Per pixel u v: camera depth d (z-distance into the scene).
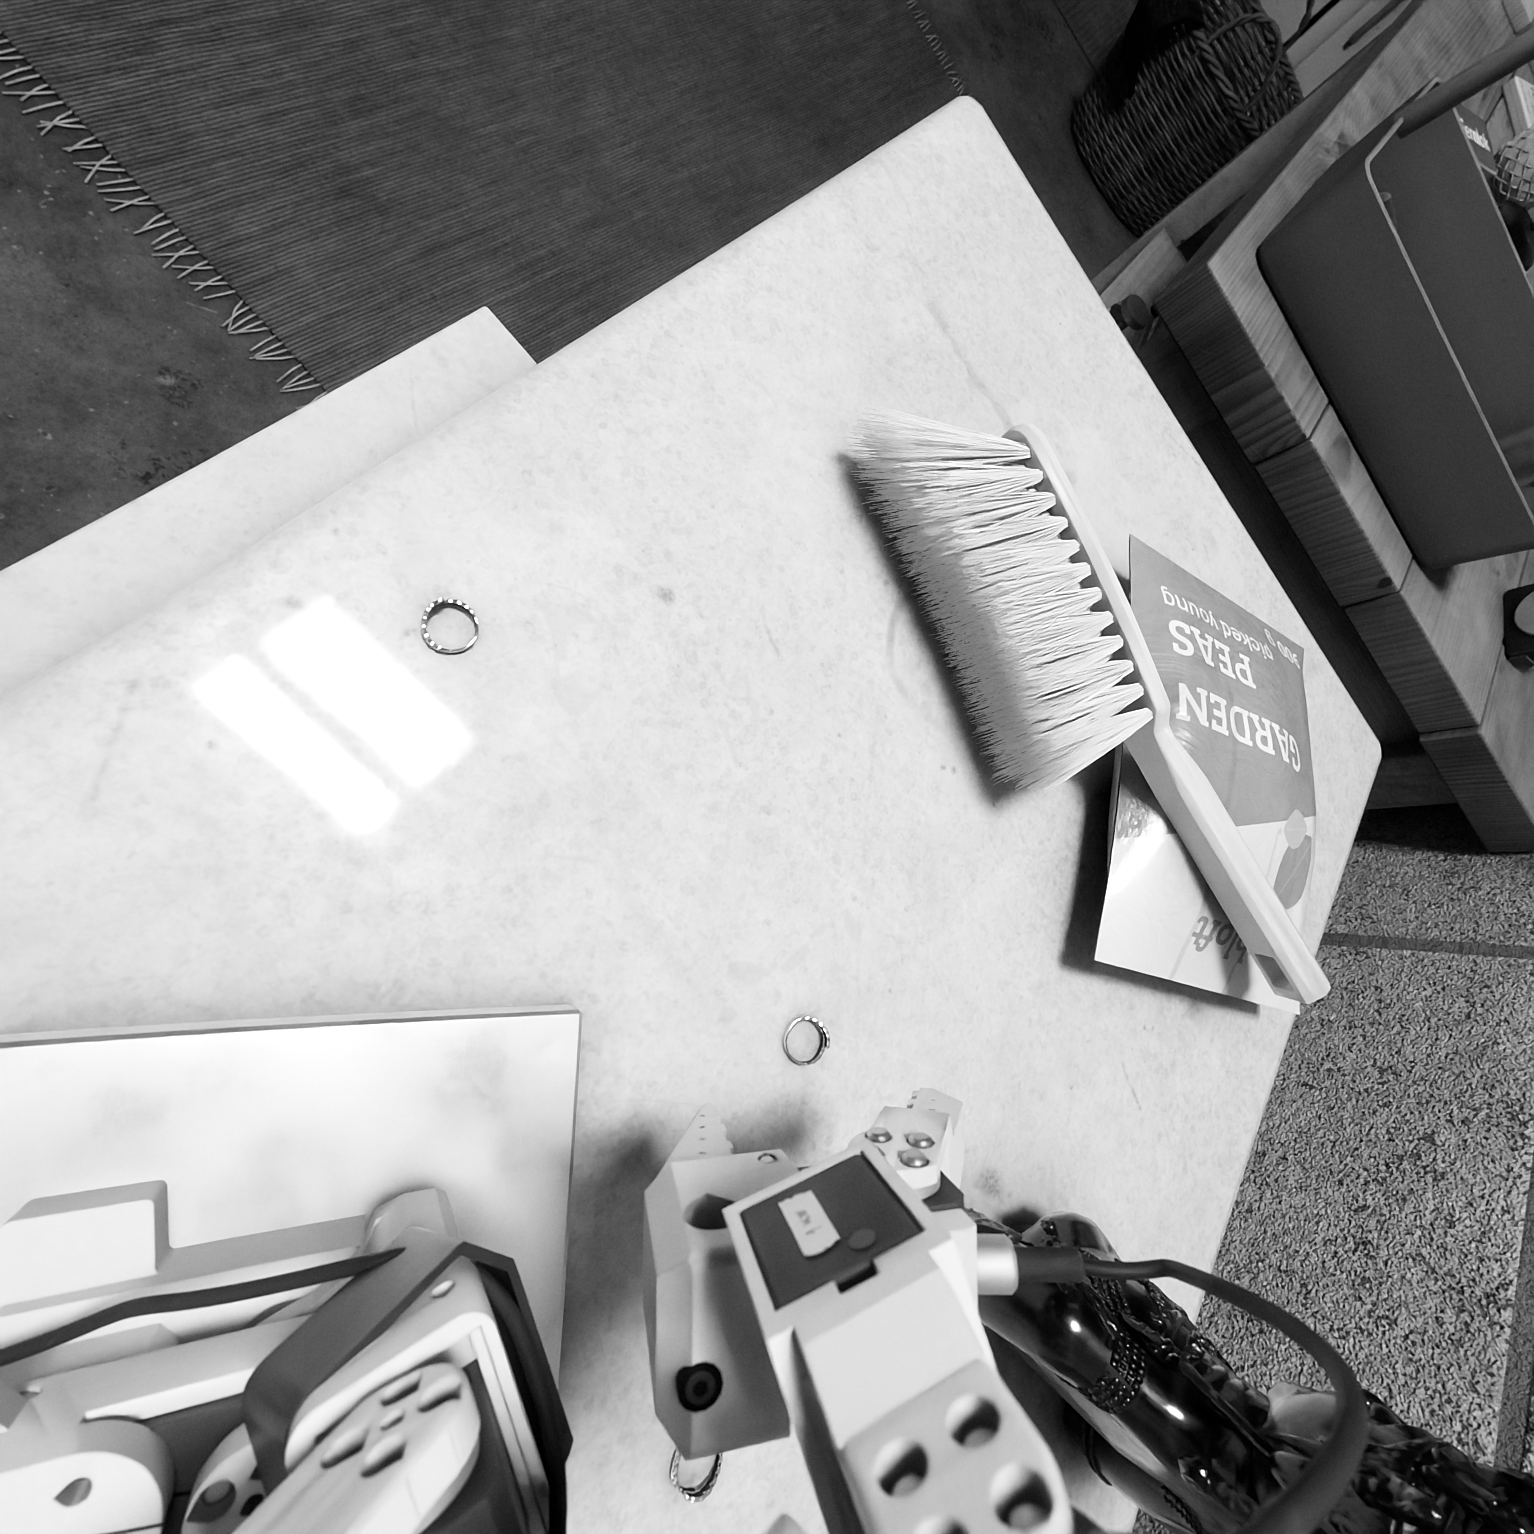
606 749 0.301
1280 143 1.539
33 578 0.240
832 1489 0.104
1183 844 0.398
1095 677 0.354
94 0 0.979
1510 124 0.936
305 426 0.284
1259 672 0.453
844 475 0.381
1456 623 0.661
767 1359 0.139
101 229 0.950
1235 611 0.482
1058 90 2.040
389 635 0.268
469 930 0.268
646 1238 0.163
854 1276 0.112
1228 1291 0.143
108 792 0.225
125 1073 0.206
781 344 0.373
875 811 0.362
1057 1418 0.365
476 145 1.198
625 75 1.353
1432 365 0.544
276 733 0.247
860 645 0.371
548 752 0.290
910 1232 0.115
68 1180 0.198
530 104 1.254
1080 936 0.419
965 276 0.449
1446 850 0.769
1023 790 0.412
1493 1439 0.473
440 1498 0.117
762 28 1.532
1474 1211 0.553
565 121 1.283
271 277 1.029
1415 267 0.668
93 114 0.960
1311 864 0.456
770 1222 0.129
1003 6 1.966
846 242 0.405
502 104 1.229
